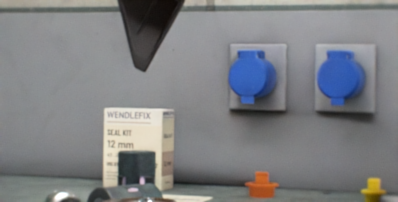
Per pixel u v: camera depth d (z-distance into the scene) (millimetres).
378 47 1388
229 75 1405
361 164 1397
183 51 1481
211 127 1468
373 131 1392
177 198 1276
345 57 1352
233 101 1449
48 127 1554
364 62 1387
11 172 1576
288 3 1450
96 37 1527
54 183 1457
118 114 1406
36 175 1562
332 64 1357
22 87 1568
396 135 1381
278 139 1436
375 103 1390
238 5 1474
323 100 1406
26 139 1567
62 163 1547
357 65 1364
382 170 1388
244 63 1397
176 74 1485
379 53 1388
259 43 1443
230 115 1459
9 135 1577
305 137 1423
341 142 1406
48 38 1553
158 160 1384
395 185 1382
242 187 1445
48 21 1553
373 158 1392
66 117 1544
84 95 1534
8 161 1578
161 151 1383
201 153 1474
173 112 1414
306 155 1423
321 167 1416
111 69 1519
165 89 1491
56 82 1549
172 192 1362
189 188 1419
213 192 1371
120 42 1514
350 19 1400
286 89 1431
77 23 1537
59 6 1569
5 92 1578
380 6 1407
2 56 1579
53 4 1572
